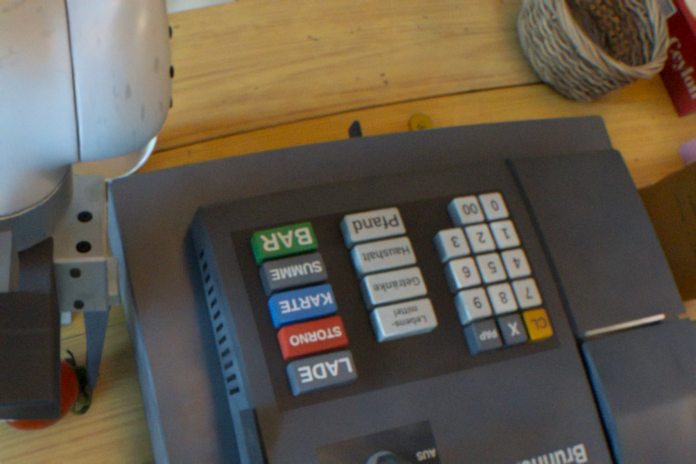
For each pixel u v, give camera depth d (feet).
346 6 1.646
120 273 1.453
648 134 1.637
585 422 1.037
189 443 1.253
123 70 0.714
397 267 1.085
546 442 1.034
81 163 1.593
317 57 1.641
